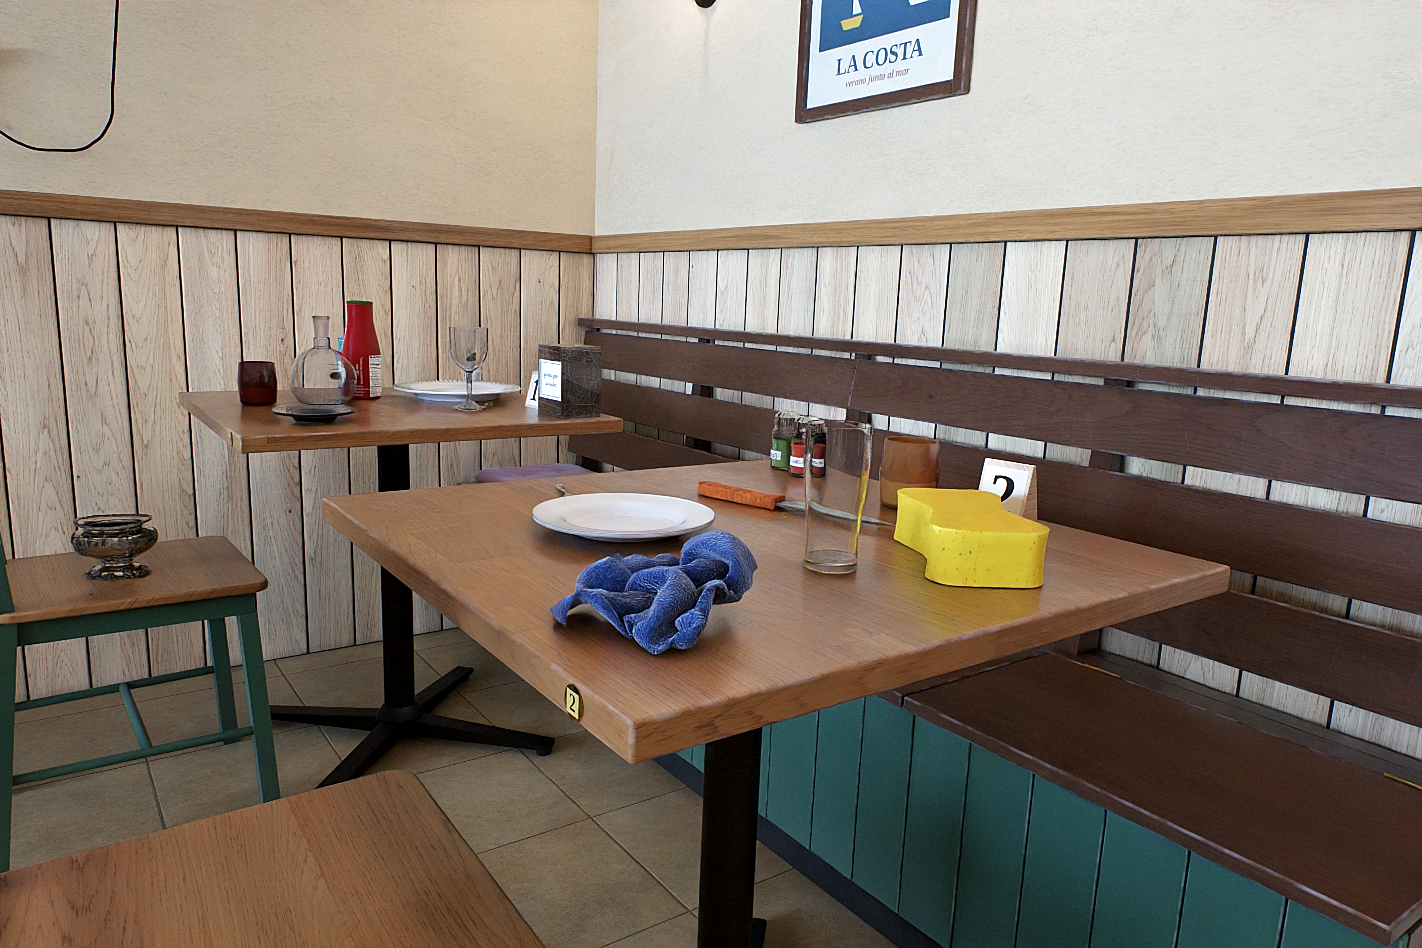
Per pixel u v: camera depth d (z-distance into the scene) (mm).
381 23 2399
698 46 2354
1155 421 1434
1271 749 1231
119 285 2177
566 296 2827
